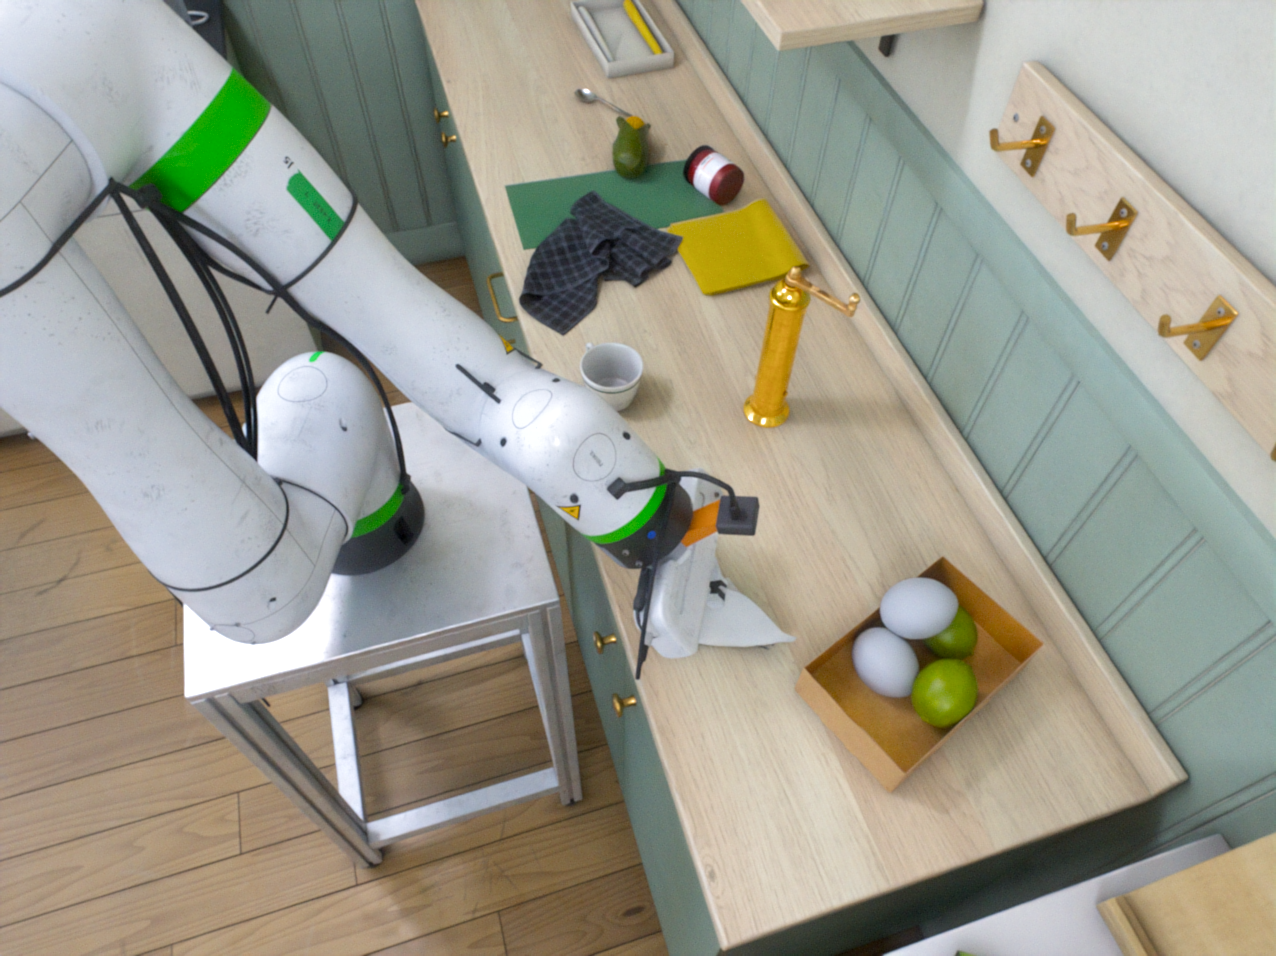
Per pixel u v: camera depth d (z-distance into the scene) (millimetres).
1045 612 997
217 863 1640
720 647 982
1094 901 803
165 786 1718
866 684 936
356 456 897
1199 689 826
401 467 1007
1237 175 671
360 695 1813
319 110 2174
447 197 2472
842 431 1167
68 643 1886
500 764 1758
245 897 1608
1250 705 773
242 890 1615
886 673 912
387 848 1662
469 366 805
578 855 1663
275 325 2095
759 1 877
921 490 1114
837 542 1066
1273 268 661
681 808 880
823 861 854
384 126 2256
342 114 2199
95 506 2088
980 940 782
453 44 1701
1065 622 966
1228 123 669
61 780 1721
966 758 916
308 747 1769
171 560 713
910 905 1204
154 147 616
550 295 1302
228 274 715
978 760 915
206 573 730
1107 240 778
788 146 1397
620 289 1315
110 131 565
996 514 1044
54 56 538
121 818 1682
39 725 1782
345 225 708
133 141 591
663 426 1164
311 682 1027
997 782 903
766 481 1116
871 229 1207
